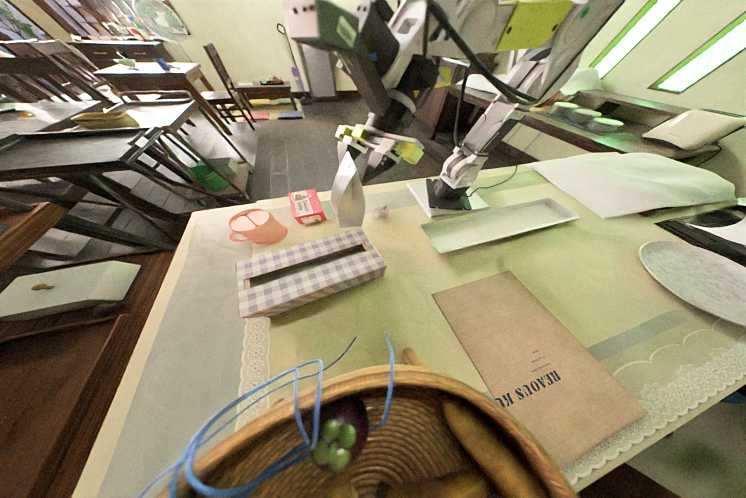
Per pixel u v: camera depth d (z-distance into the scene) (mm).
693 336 318
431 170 1912
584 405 252
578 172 617
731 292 368
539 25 189
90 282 508
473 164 398
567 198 577
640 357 295
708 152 976
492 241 449
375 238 443
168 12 2289
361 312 328
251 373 266
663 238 474
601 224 502
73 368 433
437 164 2001
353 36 137
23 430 367
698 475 385
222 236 431
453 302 341
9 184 1539
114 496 195
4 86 1056
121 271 565
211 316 315
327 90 3231
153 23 2341
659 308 350
